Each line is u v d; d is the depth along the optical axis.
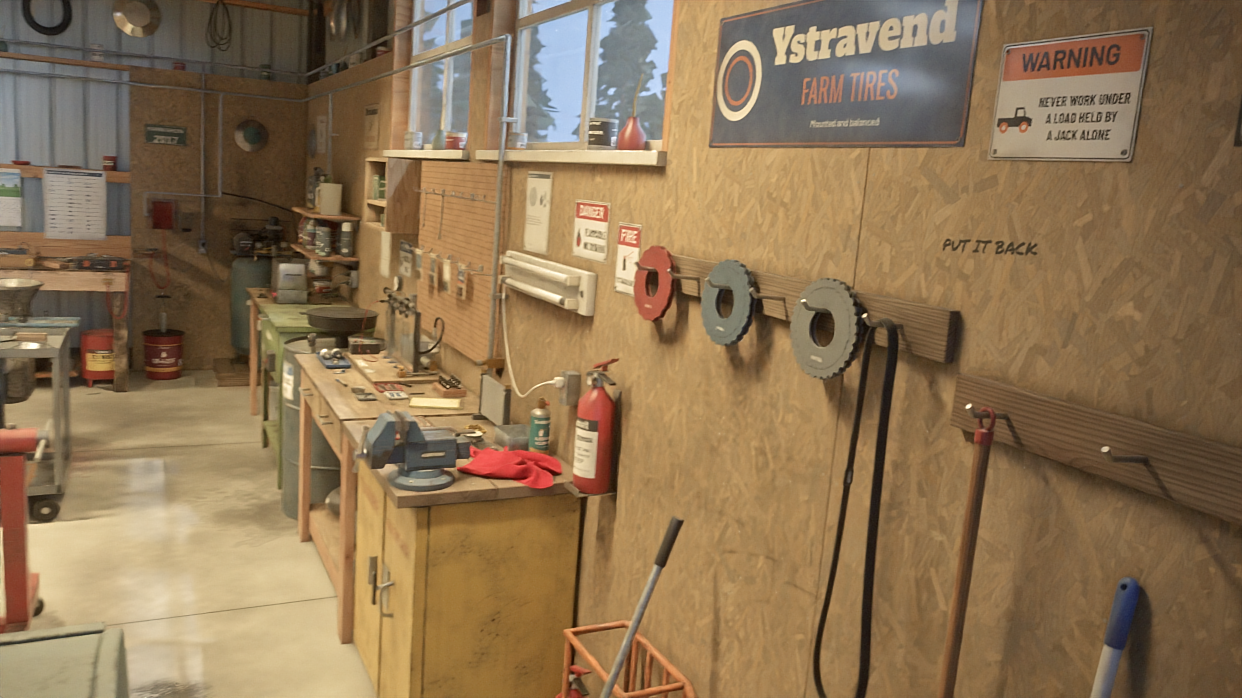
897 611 1.691
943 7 1.579
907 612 1.669
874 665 1.746
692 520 2.328
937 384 1.601
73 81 7.158
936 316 1.573
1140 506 1.274
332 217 5.817
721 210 2.199
